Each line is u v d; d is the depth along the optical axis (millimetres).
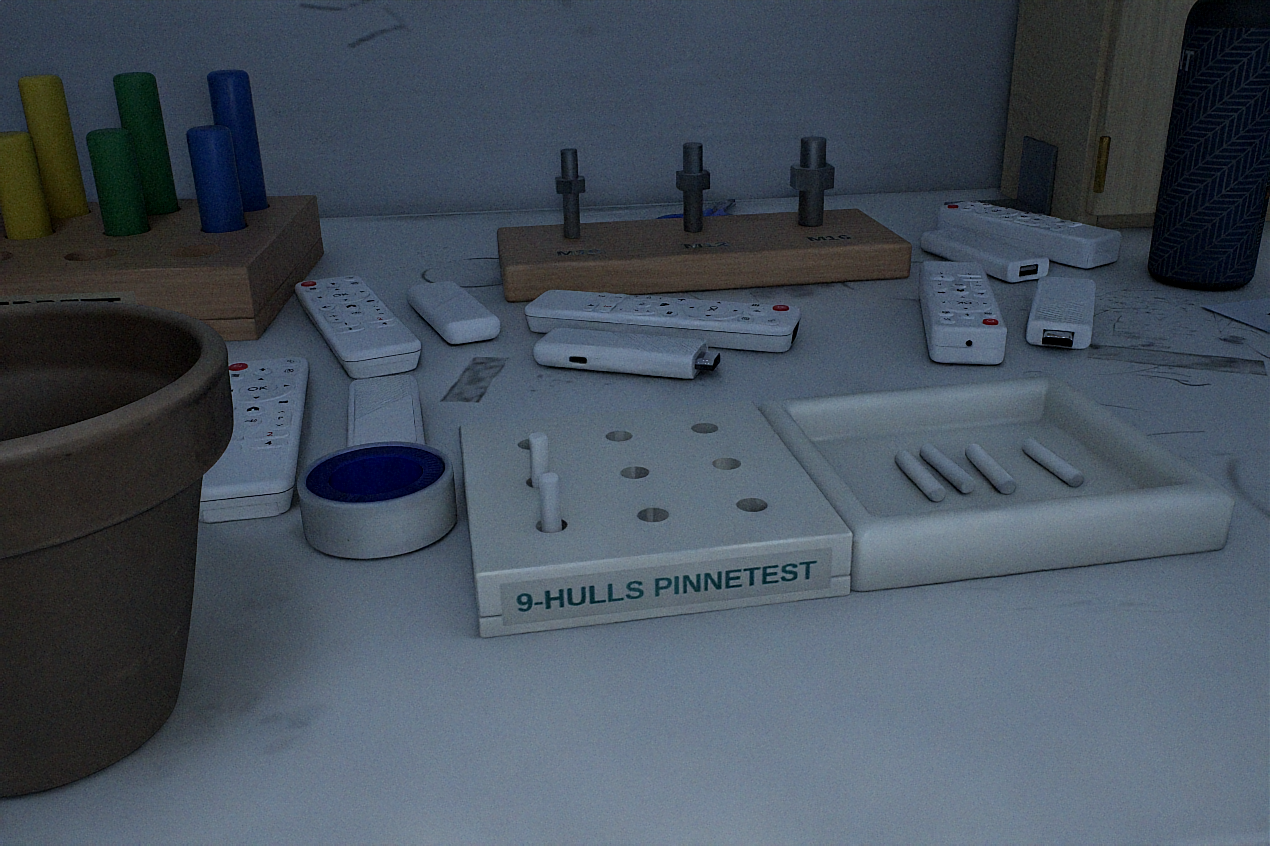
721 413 435
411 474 412
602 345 539
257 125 852
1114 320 600
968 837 259
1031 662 320
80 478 234
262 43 831
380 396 485
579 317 585
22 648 251
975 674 315
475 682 317
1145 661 319
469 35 844
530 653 329
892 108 899
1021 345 567
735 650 329
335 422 493
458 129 869
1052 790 272
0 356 313
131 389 314
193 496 279
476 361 562
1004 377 526
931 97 899
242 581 370
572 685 315
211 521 407
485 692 313
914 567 355
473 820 267
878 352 561
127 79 672
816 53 877
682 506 365
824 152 699
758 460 395
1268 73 594
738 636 335
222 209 651
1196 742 287
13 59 817
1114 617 340
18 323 313
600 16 849
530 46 852
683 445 409
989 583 360
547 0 841
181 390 254
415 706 308
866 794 272
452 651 331
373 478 415
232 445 435
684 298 599
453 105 862
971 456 422
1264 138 608
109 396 316
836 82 887
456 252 763
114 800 276
